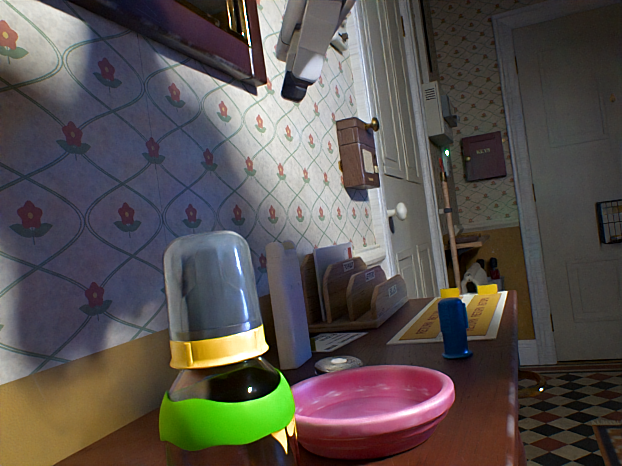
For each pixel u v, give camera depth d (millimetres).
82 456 399
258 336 236
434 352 567
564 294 3211
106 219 493
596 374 2934
